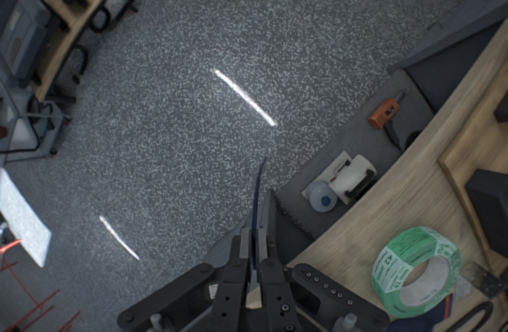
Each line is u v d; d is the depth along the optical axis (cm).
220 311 7.7
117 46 105.6
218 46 102.6
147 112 112.6
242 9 97.2
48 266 151.3
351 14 92.5
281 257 63.7
